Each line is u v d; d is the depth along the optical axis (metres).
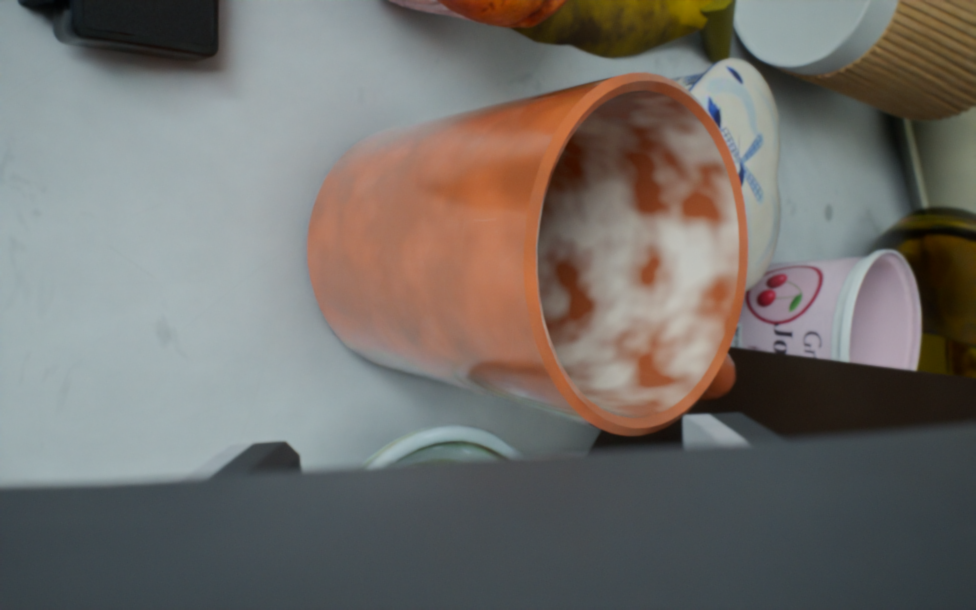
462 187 0.186
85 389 0.203
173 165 0.215
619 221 0.243
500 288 0.173
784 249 0.418
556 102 0.183
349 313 0.227
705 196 0.221
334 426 0.249
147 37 0.198
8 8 0.188
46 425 0.197
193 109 0.218
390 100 0.259
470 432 0.253
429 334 0.201
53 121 0.196
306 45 0.239
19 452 0.193
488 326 0.180
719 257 0.222
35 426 0.195
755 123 0.310
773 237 0.325
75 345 0.201
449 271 0.186
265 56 0.231
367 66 0.253
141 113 0.209
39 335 0.195
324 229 0.230
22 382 0.193
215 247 0.223
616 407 0.202
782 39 0.357
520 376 0.182
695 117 0.204
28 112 0.192
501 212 0.173
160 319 0.214
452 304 0.188
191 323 0.220
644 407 0.202
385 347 0.224
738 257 0.218
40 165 0.194
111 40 0.191
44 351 0.196
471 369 0.197
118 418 0.208
